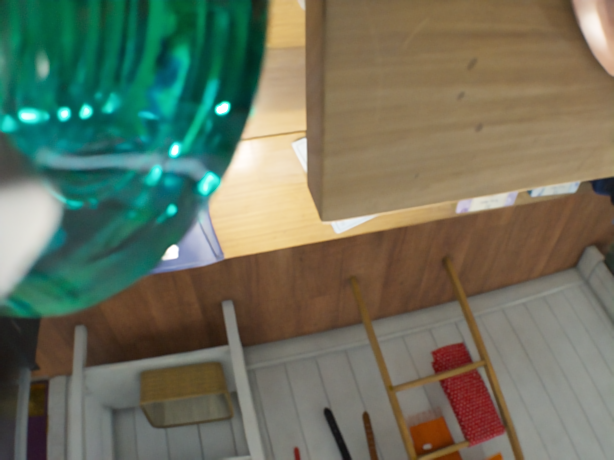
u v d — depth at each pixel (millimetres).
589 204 1982
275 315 1966
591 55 139
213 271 1690
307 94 152
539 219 1954
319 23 120
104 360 1932
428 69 132
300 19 355
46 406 1844
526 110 152
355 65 127
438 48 128
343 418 1851
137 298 1696
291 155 452
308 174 175
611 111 161
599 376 1893
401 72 131
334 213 166
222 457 1729
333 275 1867
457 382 1694
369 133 145
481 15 122
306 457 1732
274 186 474
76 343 1666
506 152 164
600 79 148
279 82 393
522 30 128
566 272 2350
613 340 2029
